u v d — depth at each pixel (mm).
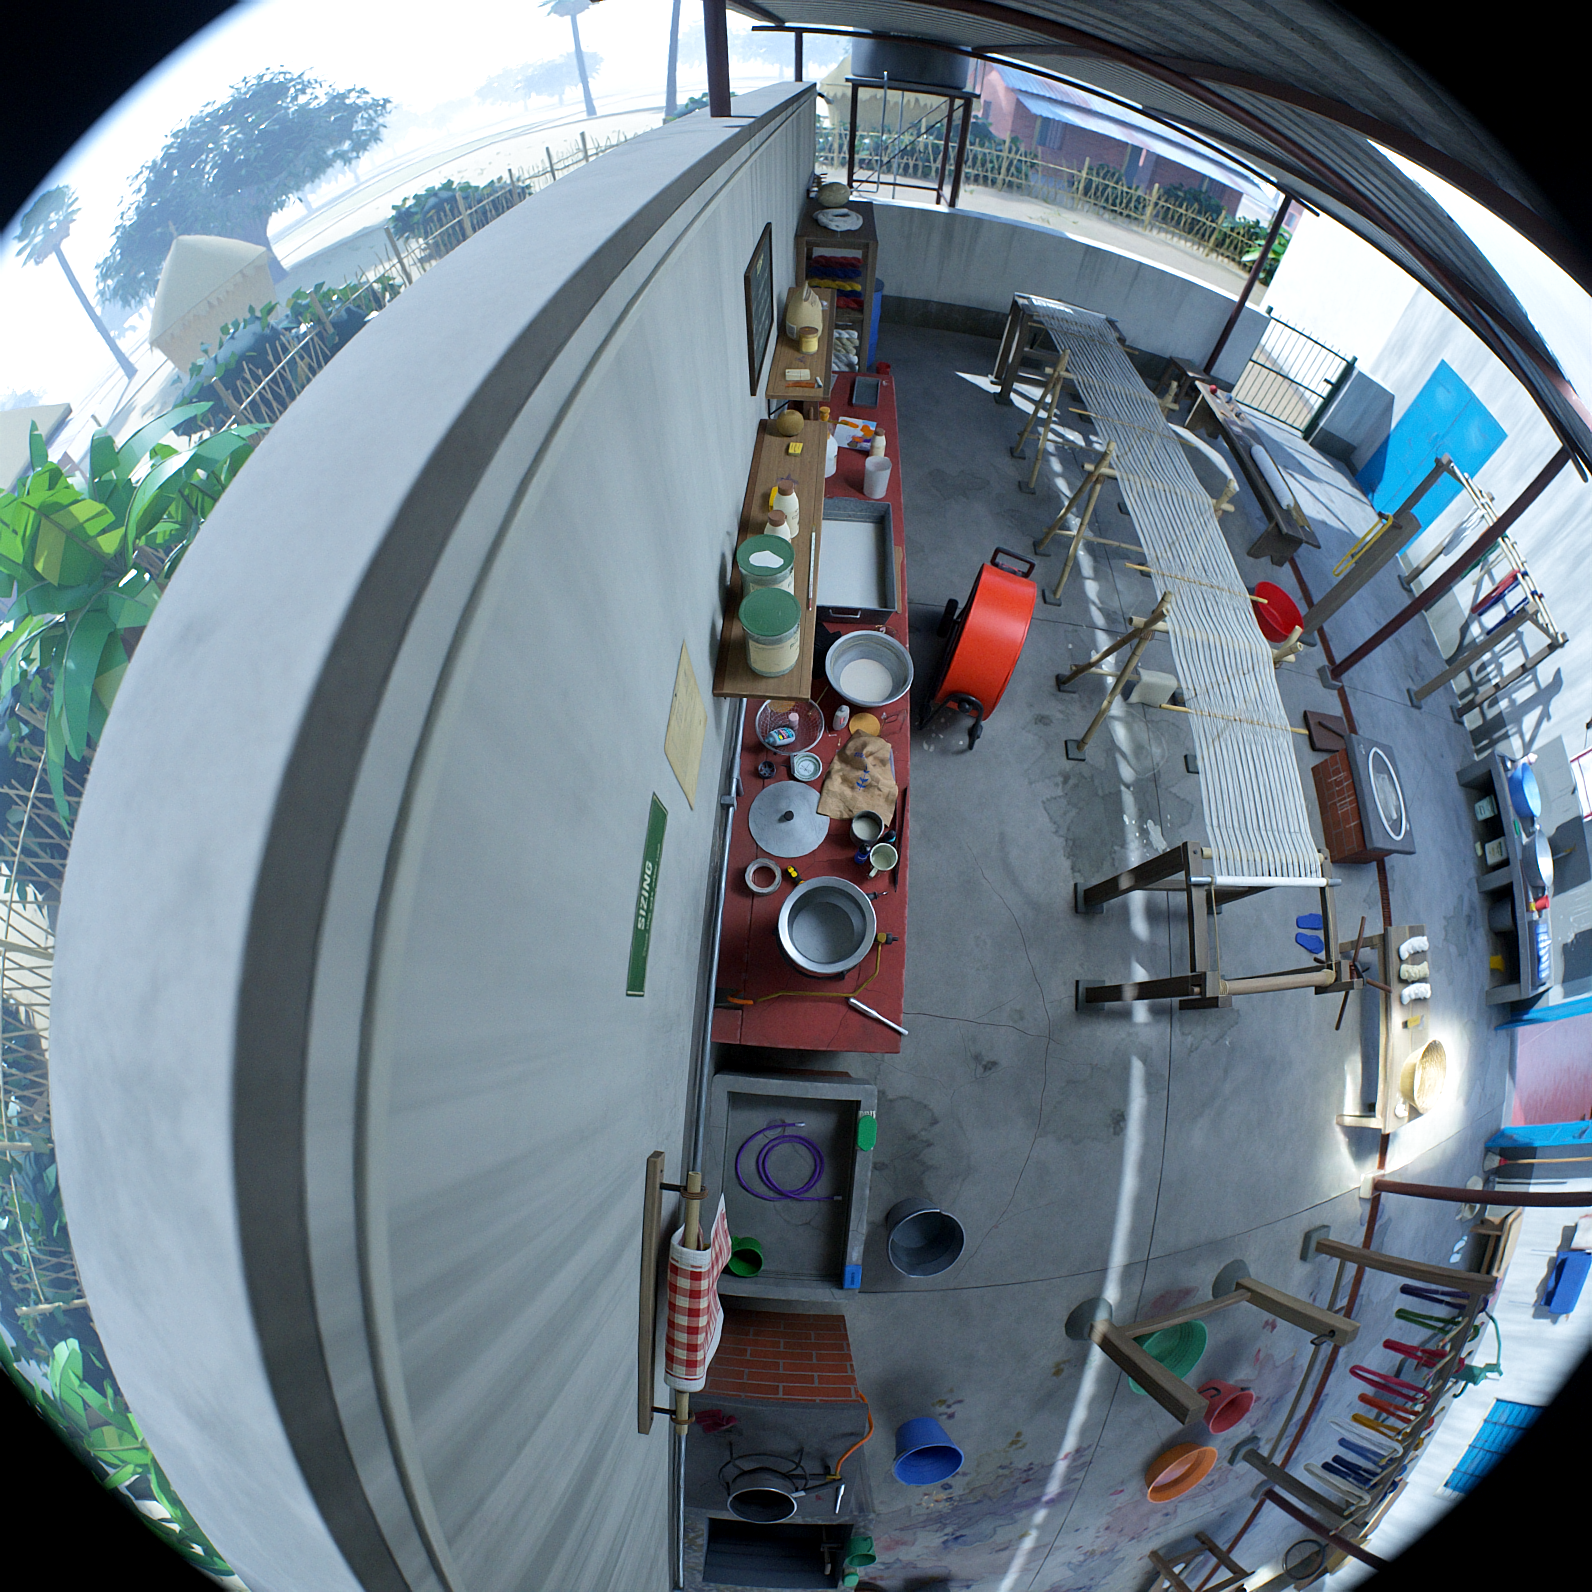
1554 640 1567
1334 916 1588
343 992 236
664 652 865
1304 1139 1991
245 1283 120
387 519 246
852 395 2553
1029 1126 2143
